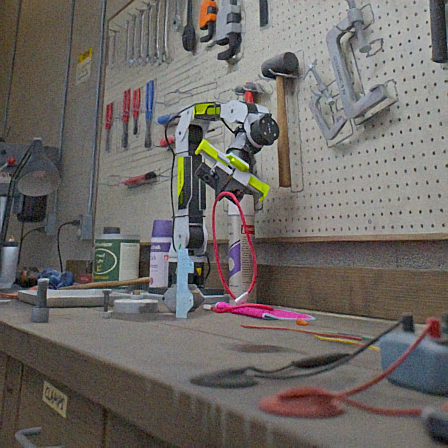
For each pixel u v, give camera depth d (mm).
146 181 2345
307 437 407
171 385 565
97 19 3315
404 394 541
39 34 4422
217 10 2094
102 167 2777
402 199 1262
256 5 1881
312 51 1602
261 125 1473
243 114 1518
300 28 1665
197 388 547
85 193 2985
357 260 1375
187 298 1178
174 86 2280
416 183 1242
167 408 562
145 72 2543
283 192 1604
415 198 1235
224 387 553
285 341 867
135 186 2424
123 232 2446
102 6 3216
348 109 1394
